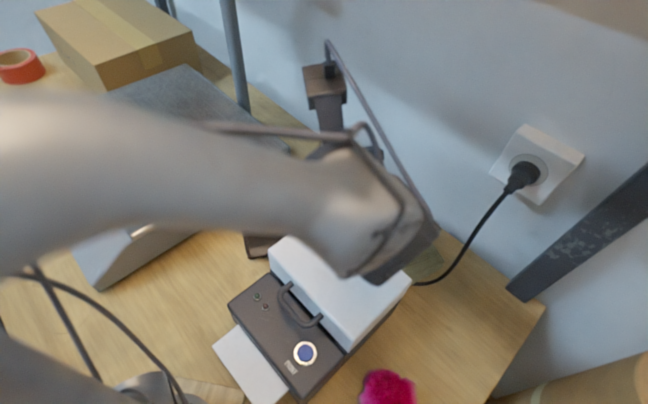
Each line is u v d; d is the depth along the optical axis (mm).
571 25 366
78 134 85
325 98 337
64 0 1802
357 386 488
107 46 757
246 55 900
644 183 356
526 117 452
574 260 463
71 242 96
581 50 371
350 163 193
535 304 578
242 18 821
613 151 399
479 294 584
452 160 581
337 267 191
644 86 348
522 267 592
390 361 510
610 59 357
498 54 436
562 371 656
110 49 750
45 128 81
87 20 824
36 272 247
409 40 519
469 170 566
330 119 345
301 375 424
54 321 521
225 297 558
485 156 529
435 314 558
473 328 547
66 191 84
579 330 574
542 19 382
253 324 460
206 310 543
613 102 374
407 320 550
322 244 175
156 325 525
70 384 187
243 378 446
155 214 107
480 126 508
